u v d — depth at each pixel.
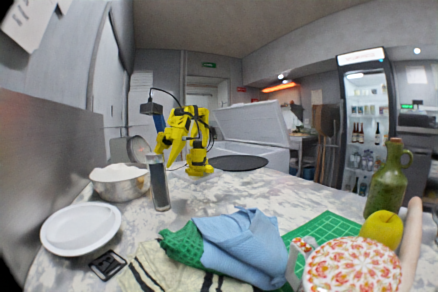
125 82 1.569
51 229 0.132
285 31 2.000
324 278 0.064
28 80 0.123
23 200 0.083
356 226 0.216
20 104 0.094
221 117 2.467
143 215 0.310
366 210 0.231
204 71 2.877
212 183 0.536
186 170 0.591
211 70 2.942
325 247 0.096
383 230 0.112
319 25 1.533
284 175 0.585
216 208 0.366
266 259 0.132
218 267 0.127
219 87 5.447
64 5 0.144
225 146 2.681
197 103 5.263
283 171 1.699
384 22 0.766
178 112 0.420
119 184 0.338
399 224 0.102
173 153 0.354
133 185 0.370
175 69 2.619
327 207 0.319
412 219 0.122
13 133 0.078
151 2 1.179
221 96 5.354
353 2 0.947
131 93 1.701
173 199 0.408
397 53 0.864
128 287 0.110
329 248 0.092
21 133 0.104
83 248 0.128
